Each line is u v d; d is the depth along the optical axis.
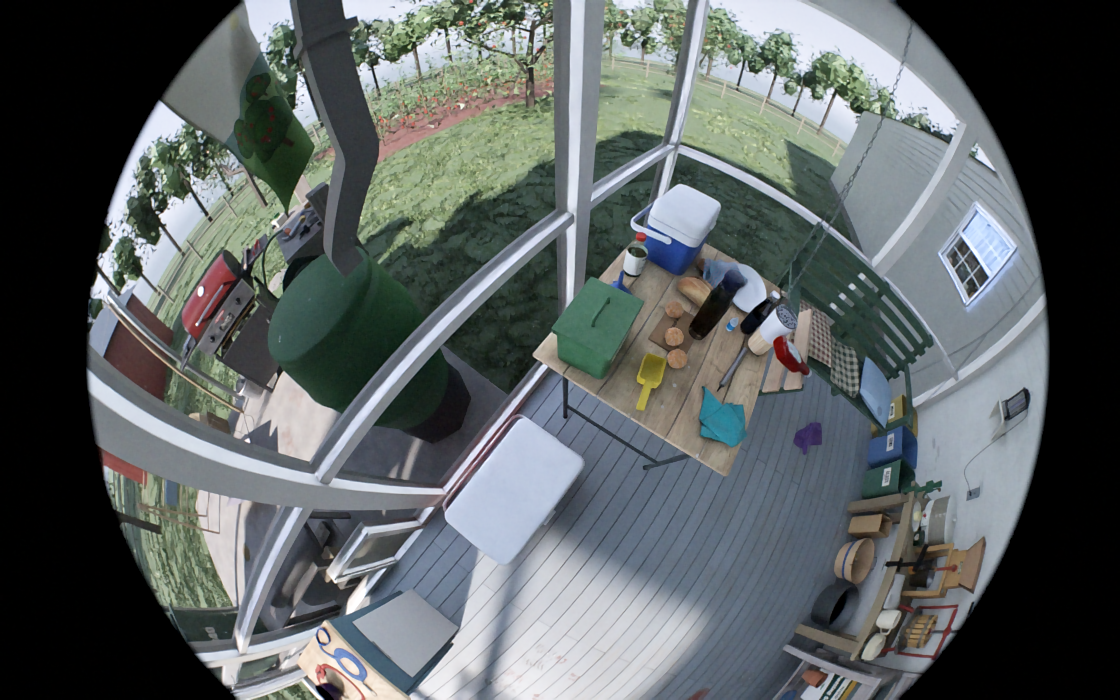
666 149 1.195
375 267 0.678
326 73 0.140
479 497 0.893
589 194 0.815
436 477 1.251
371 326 0.629
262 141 0.318
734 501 1.188
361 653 0.362
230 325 0.877
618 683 0.687
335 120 0.214
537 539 1.128
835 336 1.194
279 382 1.443
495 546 0.807
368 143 0.293
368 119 0.261
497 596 0.968
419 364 0.599
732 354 0.799
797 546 0.997
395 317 0.723
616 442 1.366
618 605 0.954
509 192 2.746
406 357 0.581
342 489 0.493
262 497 0.260
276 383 1.436
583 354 0.677
